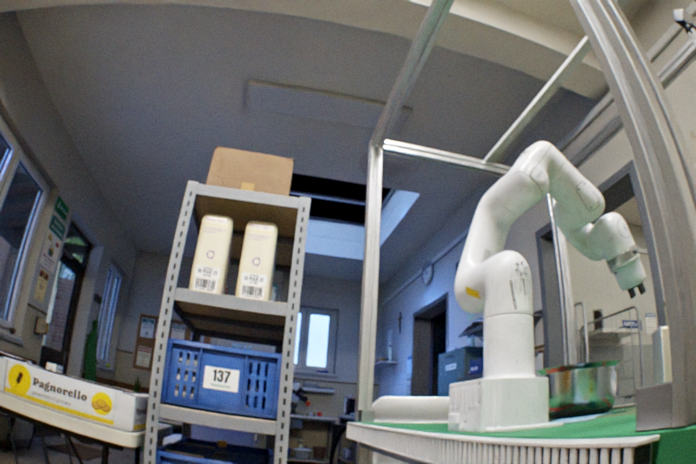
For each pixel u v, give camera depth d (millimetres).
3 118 2311
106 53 2484
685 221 232
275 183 1561
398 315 5931
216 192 1429
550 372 891
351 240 6045
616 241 735
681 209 237
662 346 678
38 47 2308
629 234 738
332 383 6161
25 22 2054
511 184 730
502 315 595
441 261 4693
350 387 6193
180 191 4403
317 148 3582
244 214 1619
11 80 2190
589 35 351
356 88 2871
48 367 1440
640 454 211
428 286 4972
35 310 3076
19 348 2758
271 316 1501
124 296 5784
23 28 2100
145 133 3417
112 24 2241
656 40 1723
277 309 1323
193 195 1403
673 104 1644
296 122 3264
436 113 3054
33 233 3067
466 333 3229
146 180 4199
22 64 2273
